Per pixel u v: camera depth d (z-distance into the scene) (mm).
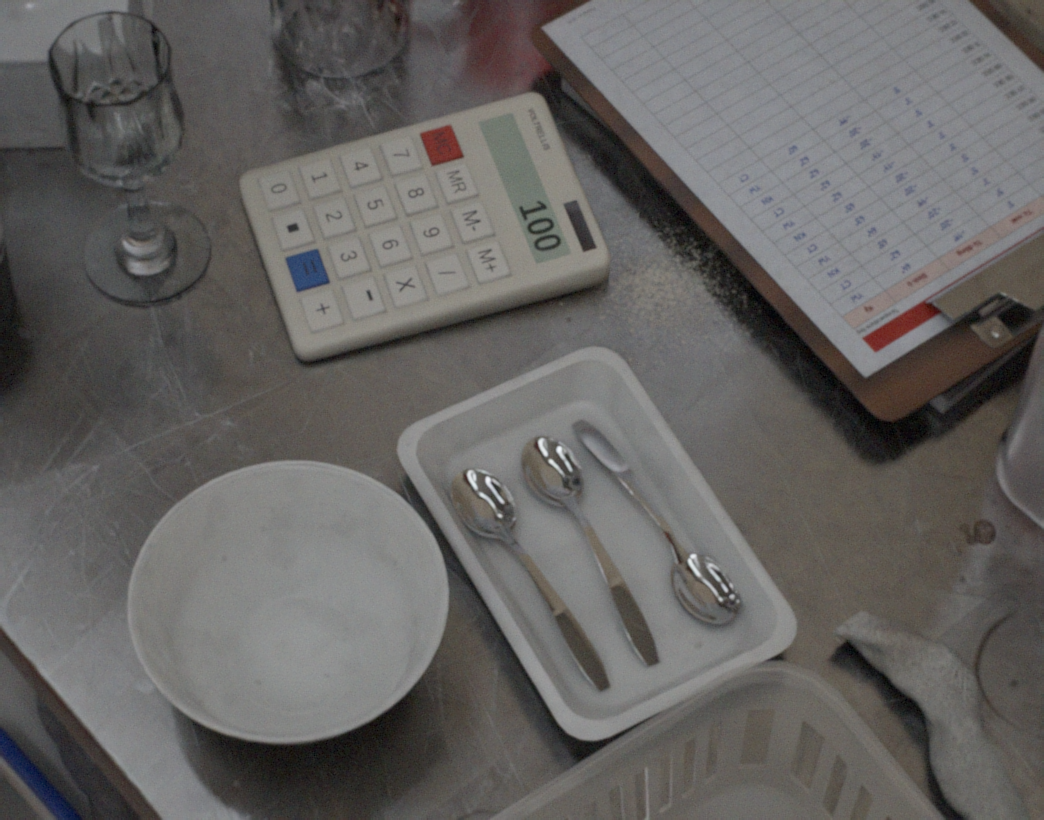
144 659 1201
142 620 1217
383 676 1253
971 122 1425
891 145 1416
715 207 1391
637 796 1238
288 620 1281
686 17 1460
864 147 1414
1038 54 1453
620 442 1337
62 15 1386
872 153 1412
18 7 1385
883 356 1343
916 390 1334
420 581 1248
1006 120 1427
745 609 1284
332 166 1411
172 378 1357
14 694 1748
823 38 1454
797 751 1252
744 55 1447
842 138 1417
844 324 1353
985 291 1355
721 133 1417
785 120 1423
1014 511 1326
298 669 1267
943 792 1225
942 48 1452
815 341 1348
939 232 1386
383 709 1190
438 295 1367
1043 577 1306
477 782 1240
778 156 1410
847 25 1460
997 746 1256
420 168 1411
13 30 1380
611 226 1414
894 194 1398
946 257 1377
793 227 1385
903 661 1258
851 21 1461
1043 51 1494
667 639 1279
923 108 1430
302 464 1259
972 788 1219
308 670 1267
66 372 1357
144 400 1349
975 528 1320
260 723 1241
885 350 1345
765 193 1397
